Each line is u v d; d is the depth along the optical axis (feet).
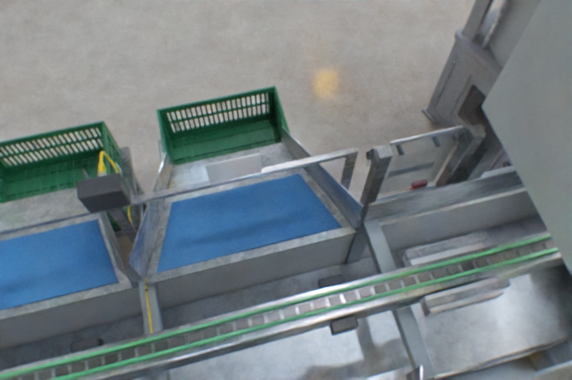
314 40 8.186
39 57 8.034
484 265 3.657
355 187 6.920
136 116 7.486
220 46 8.130
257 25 8.343
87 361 3.362
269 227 4.097
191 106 5.267
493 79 5.901
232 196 4.371
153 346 3.407
